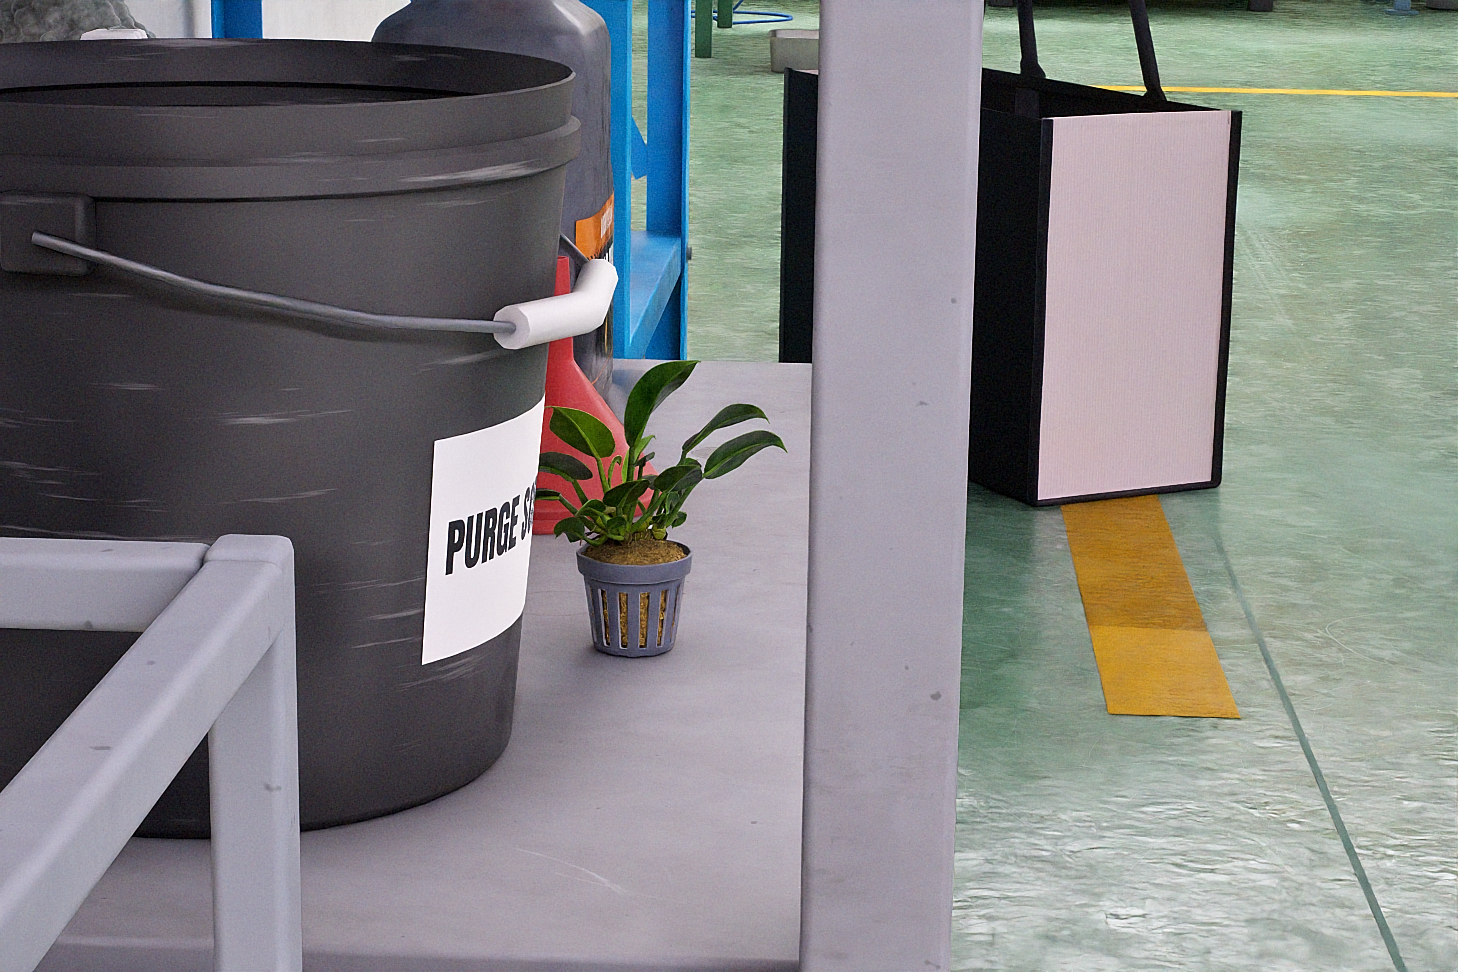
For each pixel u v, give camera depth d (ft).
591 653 4.074
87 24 4.693
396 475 3.278
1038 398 7.502
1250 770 5.560
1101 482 7.695
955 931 4.752
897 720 2.790
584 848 3.325
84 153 3.074
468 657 3.447
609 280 3.531
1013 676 6.128
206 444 3.176
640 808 3.458
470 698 3.472
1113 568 6.996
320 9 10.424
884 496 2.740
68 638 3.263
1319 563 7.071
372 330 3.203
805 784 2.815
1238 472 8.010
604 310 3.428
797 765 3.619
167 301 3.120
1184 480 7.819
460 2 5.309
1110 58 20.529
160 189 3.065
